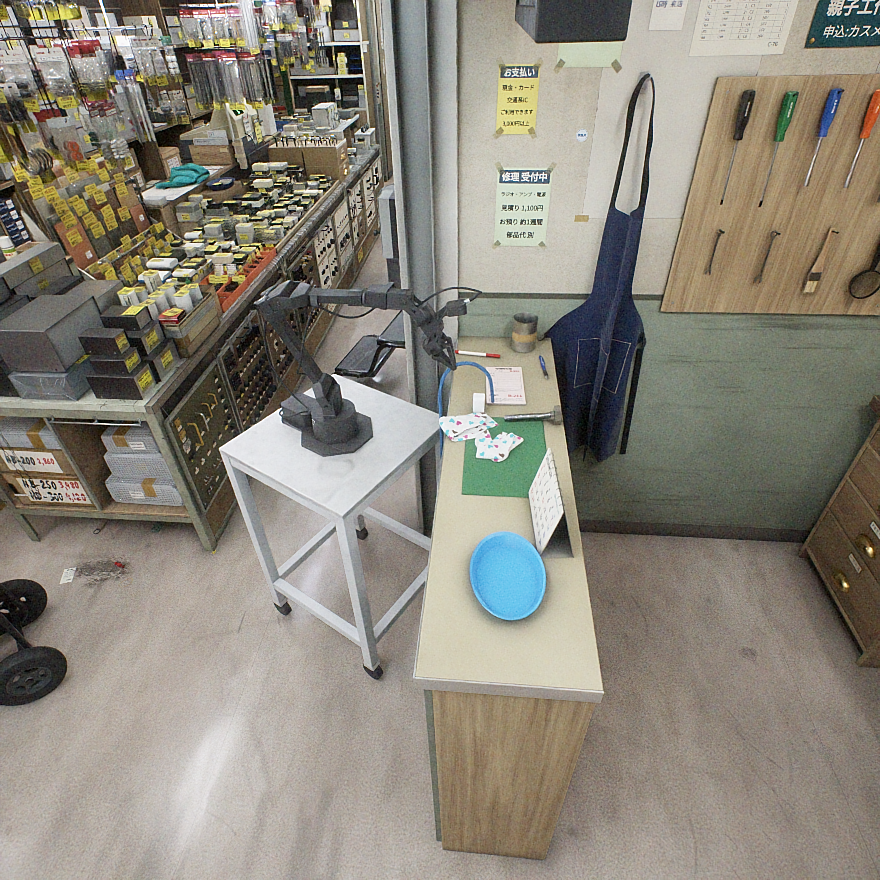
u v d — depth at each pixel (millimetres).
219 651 1922
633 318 1639
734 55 1267
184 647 1938
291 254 3051
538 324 1737
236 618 2025
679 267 1569
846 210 1436
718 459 2008
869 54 1244
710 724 1685
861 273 1512
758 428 1907
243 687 1817
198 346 2114
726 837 1457
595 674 873
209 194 3185
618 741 1653
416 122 1384
